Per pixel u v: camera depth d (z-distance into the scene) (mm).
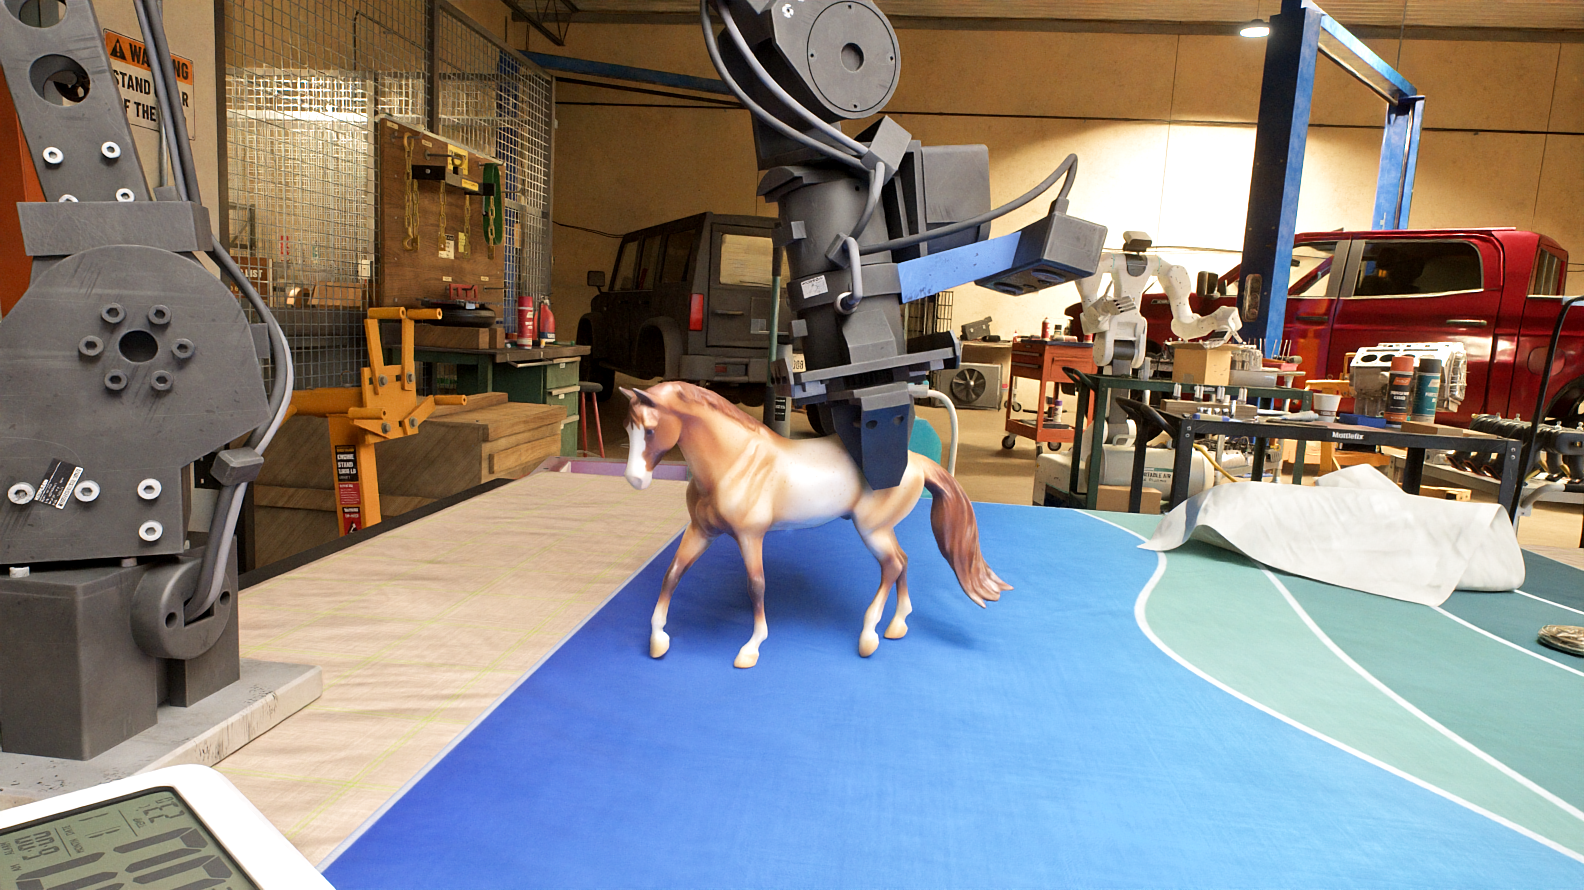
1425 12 11655
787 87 502
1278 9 11846
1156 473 4561
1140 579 763
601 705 463
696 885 321
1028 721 472
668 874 327
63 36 351
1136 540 910
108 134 361
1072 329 9700
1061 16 12578
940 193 531
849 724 457
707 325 7679
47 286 340
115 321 348
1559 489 3080
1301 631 648
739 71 525
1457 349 6442
